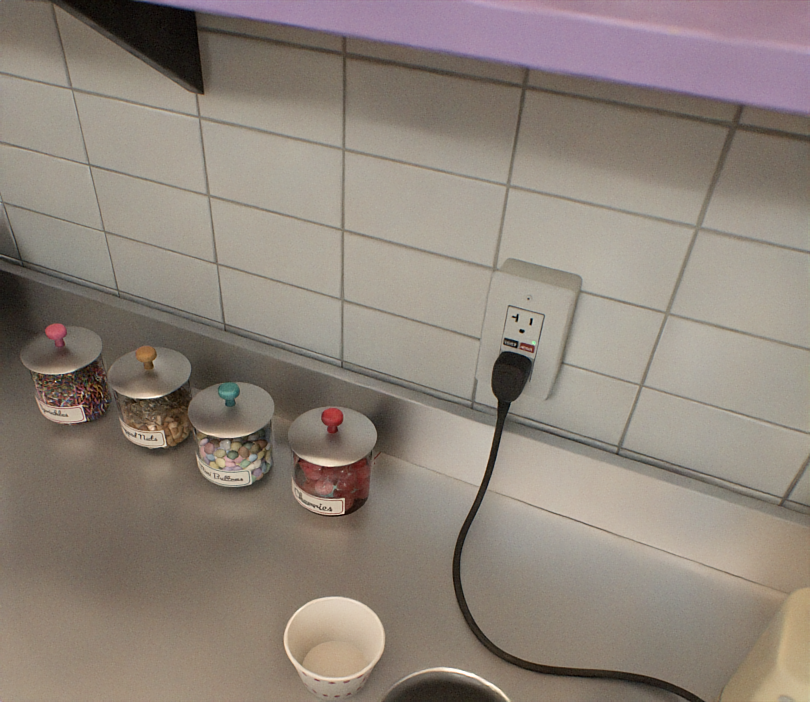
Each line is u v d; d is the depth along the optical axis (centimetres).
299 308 86.9
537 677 71.2
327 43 66.2
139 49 63.5
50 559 80.1
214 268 88.7
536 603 76.8
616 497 79.6
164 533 82.6
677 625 75.2
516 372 72.3
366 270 79.5
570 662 72.3
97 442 92.1
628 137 60.4
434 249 74.4
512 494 85.9
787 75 31.7
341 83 67.9
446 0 35.6
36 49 80.1
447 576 79.0
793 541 73.5
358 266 79.6
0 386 99.0
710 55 32.4
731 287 64.2
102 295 97.0
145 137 81.1
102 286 99.7
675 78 33.5
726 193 59.8
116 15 60.2
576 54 34.6
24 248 101.5
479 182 68.2
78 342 89.8
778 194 58.3
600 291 69.6
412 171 70.2
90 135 84.2
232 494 86.5
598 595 77.5
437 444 86.1
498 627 74.9
